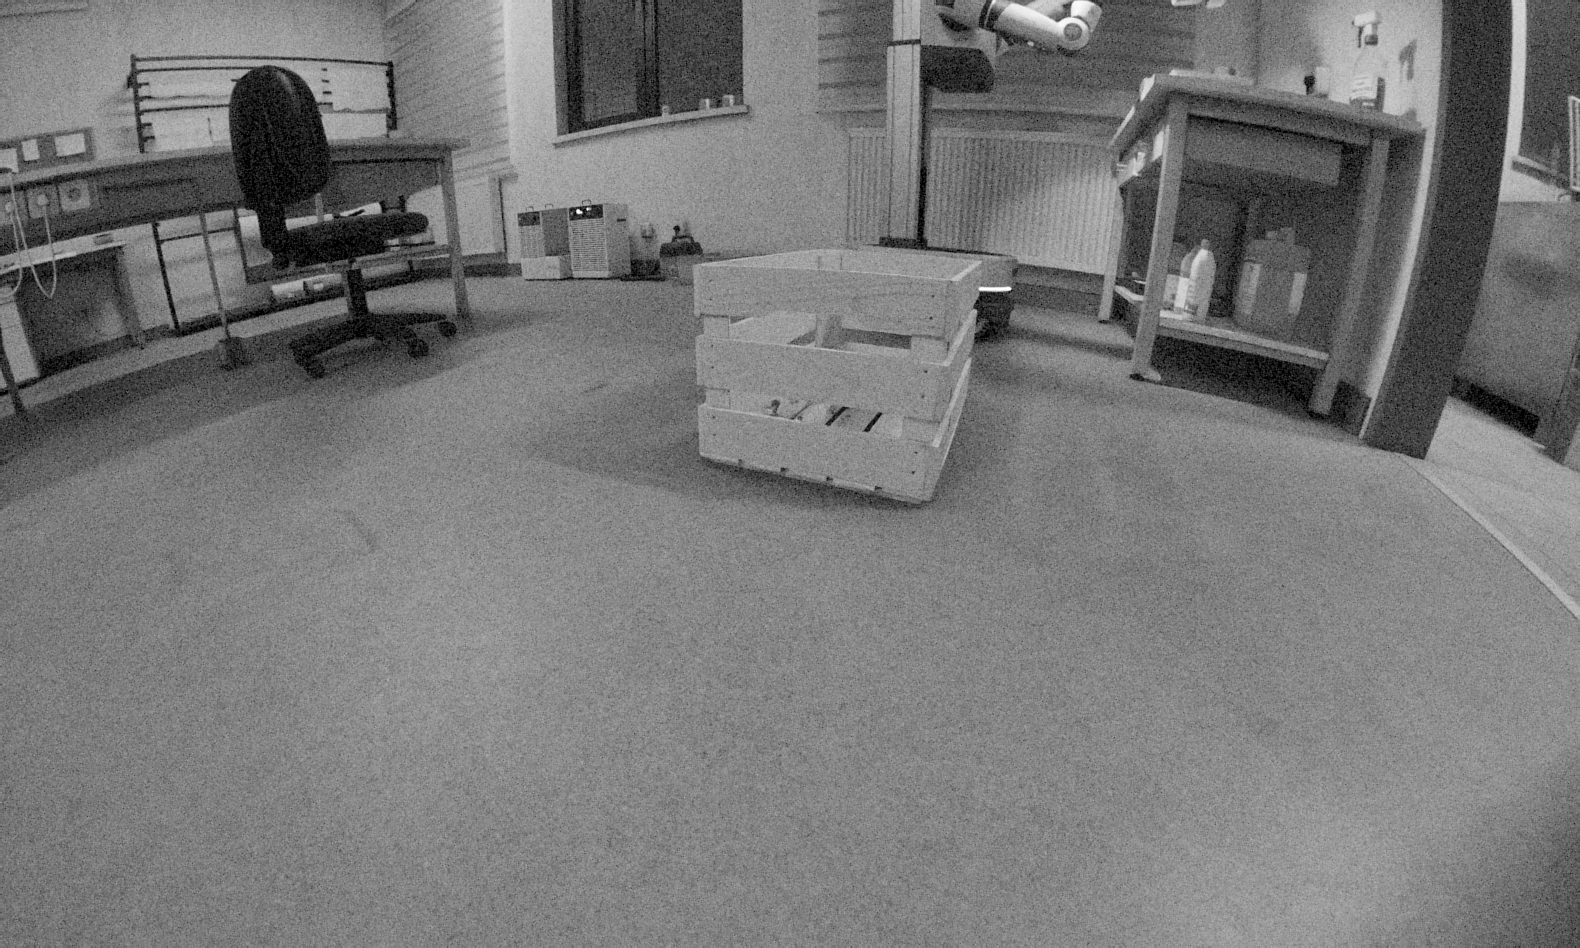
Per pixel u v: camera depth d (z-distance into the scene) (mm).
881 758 342
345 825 273
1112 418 960
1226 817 258
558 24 3097
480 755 338
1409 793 224
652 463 779
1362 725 289
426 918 230
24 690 296
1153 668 390
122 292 2673
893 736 358
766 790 323
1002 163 2146
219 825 251
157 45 2332
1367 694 314
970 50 1246
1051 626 451
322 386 1257
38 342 2248
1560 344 807
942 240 2423
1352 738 282
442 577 527
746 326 810
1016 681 396
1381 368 831
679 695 398
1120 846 259
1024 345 1547
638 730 367
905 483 650
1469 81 466
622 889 260
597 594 510
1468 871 156
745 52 2591
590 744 354
